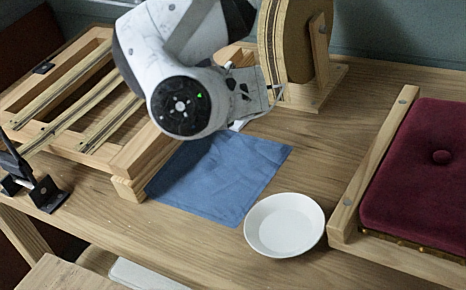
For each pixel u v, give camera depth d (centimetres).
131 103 100.2
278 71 91.5
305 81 98.4
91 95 106.5
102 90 107.1
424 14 96.9
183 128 57.8
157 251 81.9
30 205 96.7
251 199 85.6
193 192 89.7
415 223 68.1
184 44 59.9
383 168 76.4
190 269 77.9
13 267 168.3
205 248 80.3
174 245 82.1
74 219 91.4
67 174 101.1
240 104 70.5
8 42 149.9
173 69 57.2
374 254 70.9
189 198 88.9
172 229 84.6
